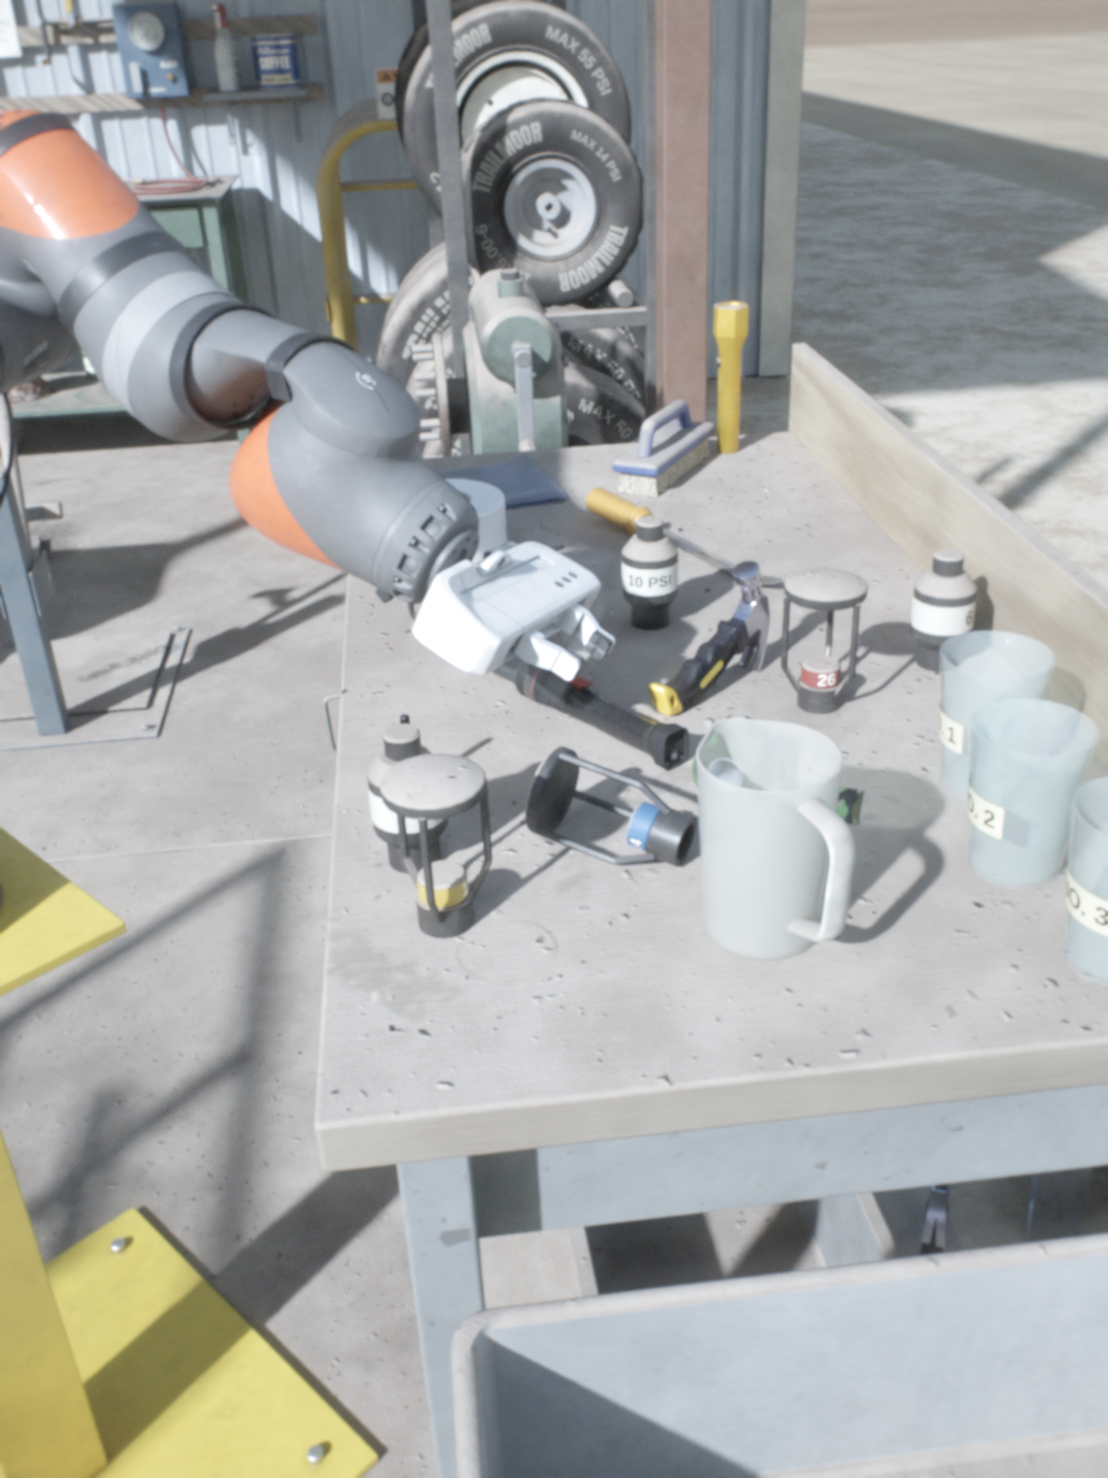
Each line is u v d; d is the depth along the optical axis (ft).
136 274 3.690
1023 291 22.920
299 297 17.441
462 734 3.771
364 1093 2.549
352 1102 2.529
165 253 3.761
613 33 16.379
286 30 15.883
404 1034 2.690
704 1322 2.150
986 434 15.920
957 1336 2.239
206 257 17.086
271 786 9.395
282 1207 6.108
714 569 4.761
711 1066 2.576
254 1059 6.972
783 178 17.287
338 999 2.792
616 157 8.461
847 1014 2.691
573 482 5.662
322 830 8.871
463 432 7.275
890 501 4.909
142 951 7.807
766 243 17.647
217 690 10.744
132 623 11.982
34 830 9.009
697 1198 3.052
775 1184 3.059
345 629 4.437
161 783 9.490
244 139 16.497
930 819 3.300
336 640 11.495
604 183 8.544
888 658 4.087
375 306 17.598
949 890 3.041
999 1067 2.603
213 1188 6.222
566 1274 4.742
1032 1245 2.186
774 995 2.750
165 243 3.783
